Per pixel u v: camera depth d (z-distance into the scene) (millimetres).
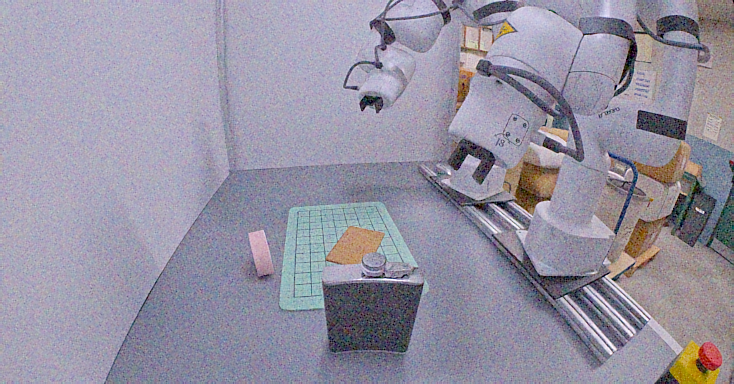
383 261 218
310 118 792
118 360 200
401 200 630
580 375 198
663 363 159
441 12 390
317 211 569
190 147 508
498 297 337
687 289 989
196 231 481
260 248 350
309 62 716
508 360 241
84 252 193
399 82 447
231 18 610
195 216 523
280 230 500
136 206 309
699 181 1333
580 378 194
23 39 84
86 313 176
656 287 1126
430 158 926
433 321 307
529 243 383
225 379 220
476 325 295
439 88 818
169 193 414
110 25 207
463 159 226
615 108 227
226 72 679
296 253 432
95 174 221
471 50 3243
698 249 1361
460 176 606
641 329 222
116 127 259
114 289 235
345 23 681
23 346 81
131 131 295
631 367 178
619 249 1151
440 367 246
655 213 1119
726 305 655
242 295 339
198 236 465
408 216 559
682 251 1405
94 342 175
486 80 188
